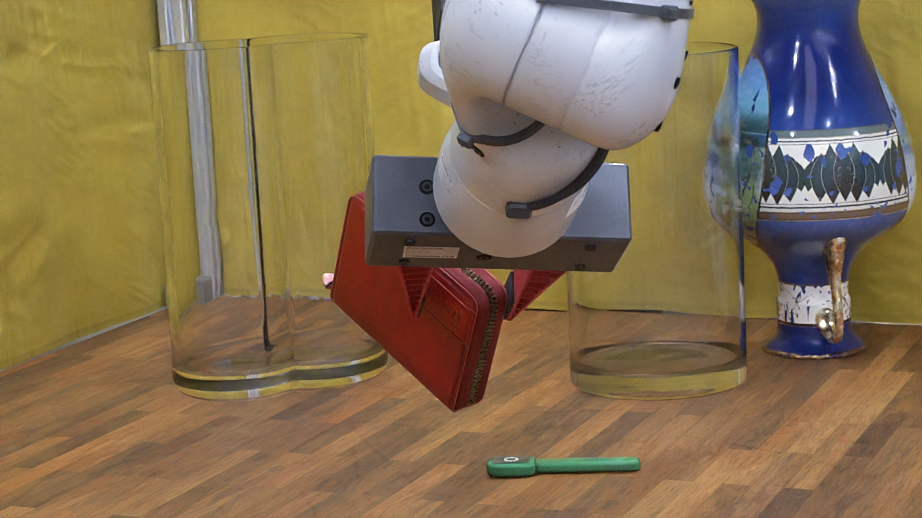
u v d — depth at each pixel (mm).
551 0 825
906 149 1720
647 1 827
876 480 1394
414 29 2024
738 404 1617
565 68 830
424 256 1052
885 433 1510
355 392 1723
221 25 2118
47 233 1949
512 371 1769
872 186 1689
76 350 1950
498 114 902
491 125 901
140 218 2093
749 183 1706
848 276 1773
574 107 838
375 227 1020
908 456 1447
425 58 1019
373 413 1649
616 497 1386
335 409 1669
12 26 1889
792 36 1710
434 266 1068
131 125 2073
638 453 1492
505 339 1899
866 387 1649
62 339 1977
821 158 1681
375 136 2066
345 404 1684
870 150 1689
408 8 2023
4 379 1842
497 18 829
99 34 2020
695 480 1416
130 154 2073
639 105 834
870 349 1781
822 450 1474
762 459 1459
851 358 1751
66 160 1981
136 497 1447
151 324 2055
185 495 1445
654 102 837
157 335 1999
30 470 1533
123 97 2058
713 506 1355
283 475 1483
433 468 1481
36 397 1766
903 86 1839
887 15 1833
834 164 1680
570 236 1031
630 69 827
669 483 1413
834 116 1686
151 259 2116
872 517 1314
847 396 1624
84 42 2000
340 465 1502
